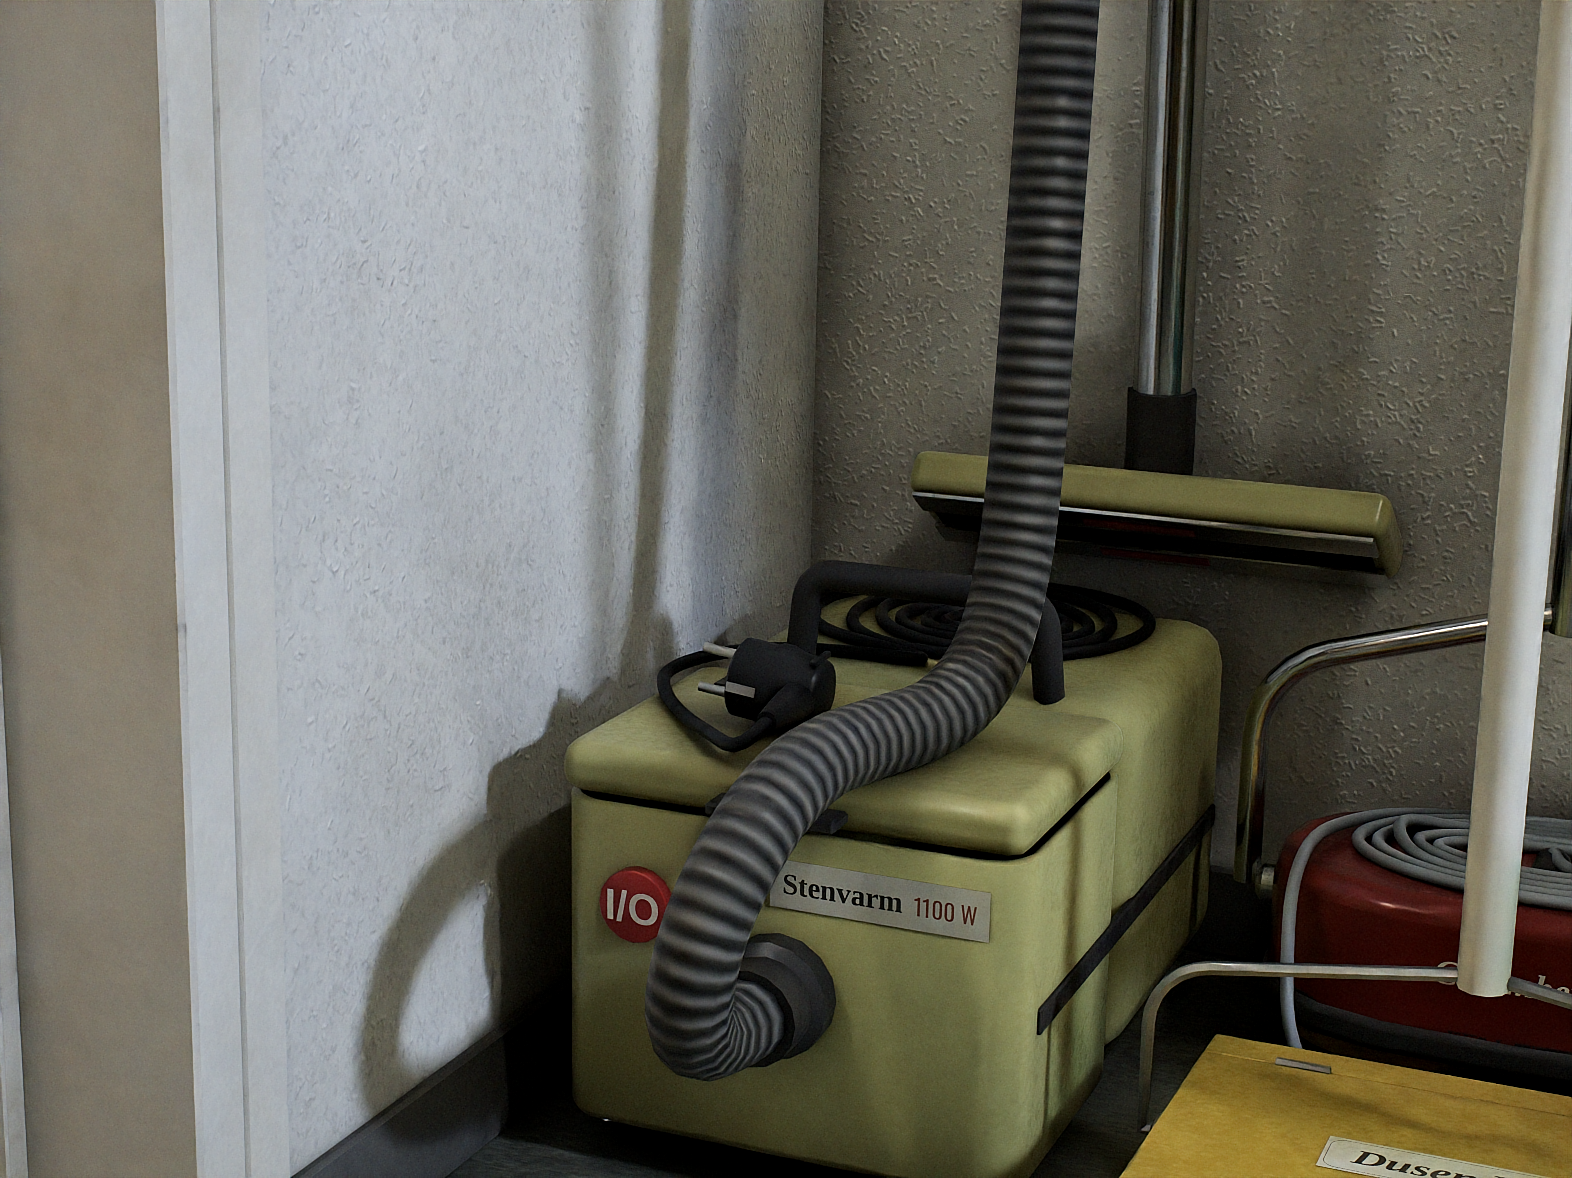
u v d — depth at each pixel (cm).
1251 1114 108.0
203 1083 96.2
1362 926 123.0
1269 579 139.5
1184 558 137.9
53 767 95.4
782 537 145.7
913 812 107.1
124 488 91.5
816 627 126.0
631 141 122.7
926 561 147.2
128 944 95.8
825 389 147.5
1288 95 133.7
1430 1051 122.1
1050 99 111.6
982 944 107.1
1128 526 135.1
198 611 92.6
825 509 149.0
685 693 121.0
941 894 107.3
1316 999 125.3
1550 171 94.3
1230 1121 107.3
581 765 113.0
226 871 96.0
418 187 105.2
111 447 91.3
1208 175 136.2
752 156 136.0
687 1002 98.7
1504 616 98.3
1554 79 93.6
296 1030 103.7
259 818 97.7
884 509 147.6
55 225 90.3
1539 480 96.9
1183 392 135.2
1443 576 135.7
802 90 141.3
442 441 109.3
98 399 91.1
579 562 122.5
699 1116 114.5
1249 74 134.3
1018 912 106.9
